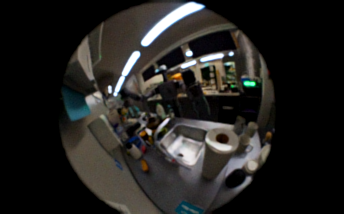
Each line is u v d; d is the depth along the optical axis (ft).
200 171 0.900
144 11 0.950
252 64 1.915
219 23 1.513
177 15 1.385
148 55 5.953
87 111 0.577
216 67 15.232
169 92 3.145
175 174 0.997
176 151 1.985
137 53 4.598
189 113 6.728
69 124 0.275
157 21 1.831
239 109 3.195
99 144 0.820
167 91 3.150
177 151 1.974
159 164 1.281
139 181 0.954
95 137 0.796
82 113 0.420
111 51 2.833
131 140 2.294
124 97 1.665
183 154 1.806
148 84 12.110
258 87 1.782
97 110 1.855
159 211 0.376
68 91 0.205
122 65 5.697
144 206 0.363
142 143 2.071
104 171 0.459
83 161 0.253
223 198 0.294
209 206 0.288
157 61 7.267
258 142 0.626
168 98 3.306
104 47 2.090
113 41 2.092
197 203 0.406
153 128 2.318
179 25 2.379
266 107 1.567
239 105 3.113
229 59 4.838
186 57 9.846
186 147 2.004
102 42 1.636
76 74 0.238
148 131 2.633
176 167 1.074
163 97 3.380
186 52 7.560
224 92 3.761
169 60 6.268
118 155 1.393
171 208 0.419
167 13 1.317
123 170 0.953
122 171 0.898
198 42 3.687
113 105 14.032
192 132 2.207
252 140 0.780
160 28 2.309
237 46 2.064
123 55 4.085
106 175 0.432
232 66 6.899
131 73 9.618
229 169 0.669
